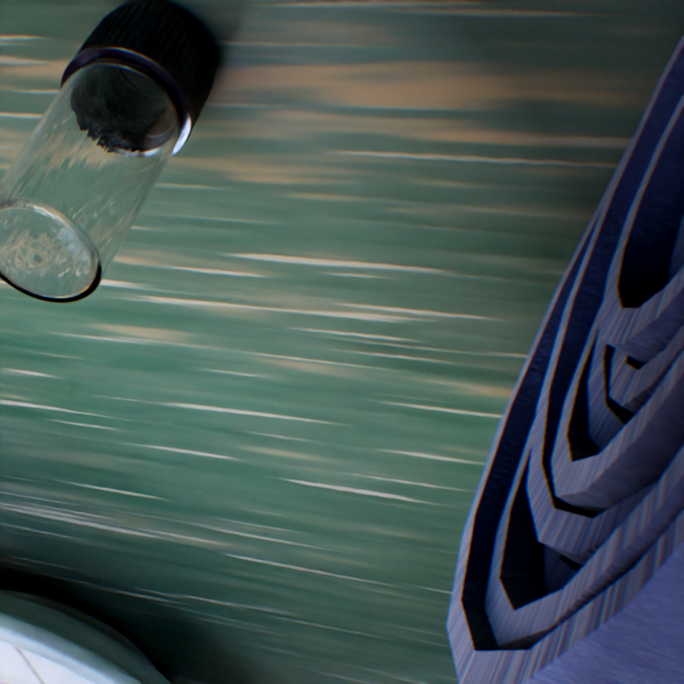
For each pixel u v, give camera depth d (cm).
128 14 16.3
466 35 15.2
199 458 23.2
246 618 26.6
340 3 15.5
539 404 12.8
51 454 24.9
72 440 24.3
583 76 15.0
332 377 20.3
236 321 20.2
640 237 11.4
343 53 16.0
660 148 11.6
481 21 15.0
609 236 13.1
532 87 15.3
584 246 14.3
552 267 17.2
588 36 14.6
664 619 7.5
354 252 18.3
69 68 16.2
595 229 13.4
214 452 22.9
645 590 7.4
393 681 26.3
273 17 16.0
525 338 18.2
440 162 16.6
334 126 16.8
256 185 18.1
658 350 9.9
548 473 11.7
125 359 22.0
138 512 25.3
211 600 26.6
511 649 10.1
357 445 21.3
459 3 14.9
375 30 15.6
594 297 13.1
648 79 14.7
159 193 18.9
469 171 16.5
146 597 27.6
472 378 19.2
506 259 17.3
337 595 24.8
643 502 7.9
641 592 7.5
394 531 22.6
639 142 13.0
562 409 12.5
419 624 24.4
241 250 19.1
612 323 10.7
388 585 23.9
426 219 17.4
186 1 16.3
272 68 16.5
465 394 19.5
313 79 16.4
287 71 16.5
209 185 18.4
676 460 7.6
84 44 16.3
